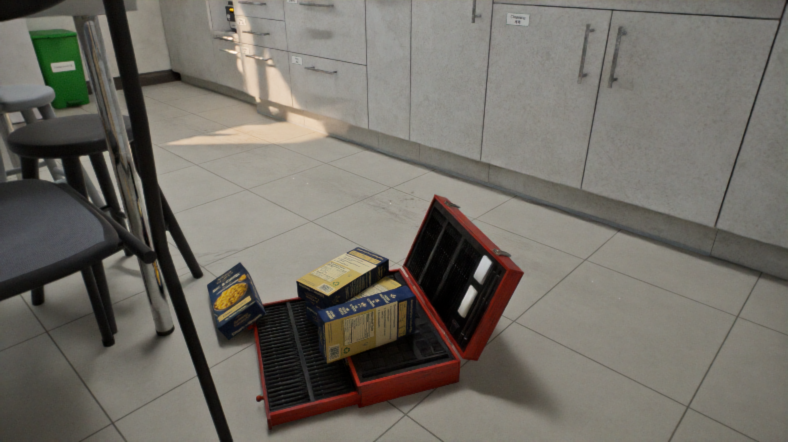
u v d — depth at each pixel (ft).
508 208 6.071
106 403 3.389
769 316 4.232
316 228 5.609
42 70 9.700
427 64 6.432
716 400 3.421
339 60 7.570
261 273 4.799
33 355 3.801
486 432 3.184
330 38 7.493
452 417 3.288
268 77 8.898
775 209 4.392
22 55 8.866
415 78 6.641
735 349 3.871
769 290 4.566
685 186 4.825
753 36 4.104
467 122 6.305
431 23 6.186
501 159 6.143
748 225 4.573
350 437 3.149
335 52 7.519
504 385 3.536
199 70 11.303
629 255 5.104
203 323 4.136
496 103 5.933
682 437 3.155
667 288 4.590
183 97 10.975
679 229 5.201
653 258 5.053
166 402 3.397
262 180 6.834
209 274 4.783
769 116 4.205
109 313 3.956
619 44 4.687
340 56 7.474
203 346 3.890
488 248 3.507
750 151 4.377
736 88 4.296
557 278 4.731
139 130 2.076
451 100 6.362
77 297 4.454
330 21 7.375
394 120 7.152
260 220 5.780
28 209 2.611
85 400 3.412
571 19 5.035
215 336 3.993
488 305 3.371
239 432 3.181
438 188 6.603
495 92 5.894
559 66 5.274
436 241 4.154
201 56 11.038
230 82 10.575
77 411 3.329
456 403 3.392
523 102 5.691
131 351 3.840
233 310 3.939
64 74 9.945
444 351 3.578
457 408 3.354
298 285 3.807
